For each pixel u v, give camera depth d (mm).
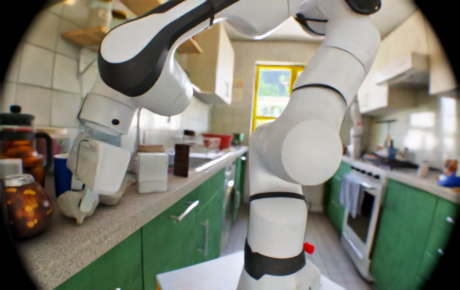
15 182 239
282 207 359
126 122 361
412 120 1850
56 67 739
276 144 294
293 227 351
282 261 350
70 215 326
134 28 243
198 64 2019
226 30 2746
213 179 1112
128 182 592
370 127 2764
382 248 1282
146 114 1429
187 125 2186
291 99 342
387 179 1356
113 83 254
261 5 310
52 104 746
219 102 2649
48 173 625
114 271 372
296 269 363
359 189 1649
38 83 673
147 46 240
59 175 413
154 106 328
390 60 1778
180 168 764
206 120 2842
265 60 2982
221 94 2244
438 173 1405
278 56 2945
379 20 2038
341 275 1550
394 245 1154
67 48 773
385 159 1414
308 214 2901
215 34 1967
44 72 690
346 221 1916
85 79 894
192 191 793
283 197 373
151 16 255
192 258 859
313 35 458
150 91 283
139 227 417
